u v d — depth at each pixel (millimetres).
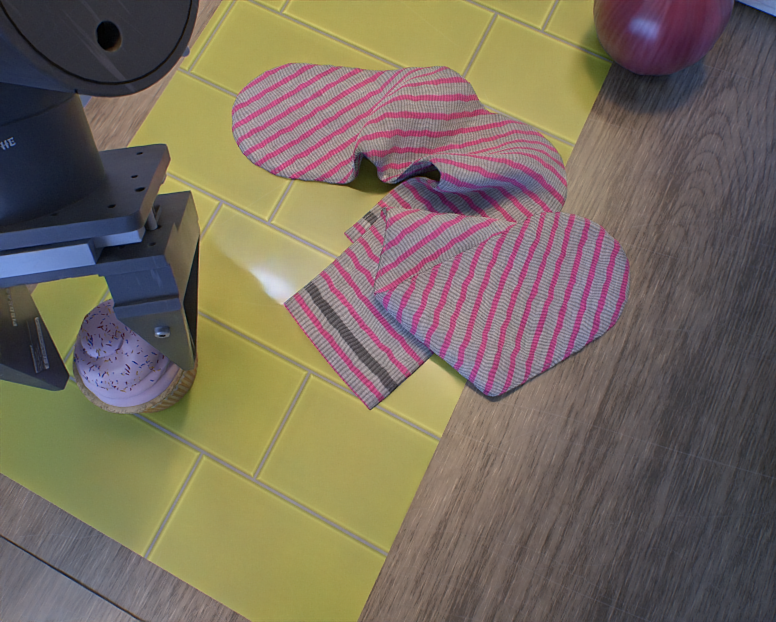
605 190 391
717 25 357
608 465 350
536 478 349
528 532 342
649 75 411
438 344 351
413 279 354
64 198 228
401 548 340
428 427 355
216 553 340
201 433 356
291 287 377
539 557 339
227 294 376
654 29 355
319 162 394
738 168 394
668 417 356
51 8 145
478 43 418
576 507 345
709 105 405
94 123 407
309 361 365
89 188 237
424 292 354
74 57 152
